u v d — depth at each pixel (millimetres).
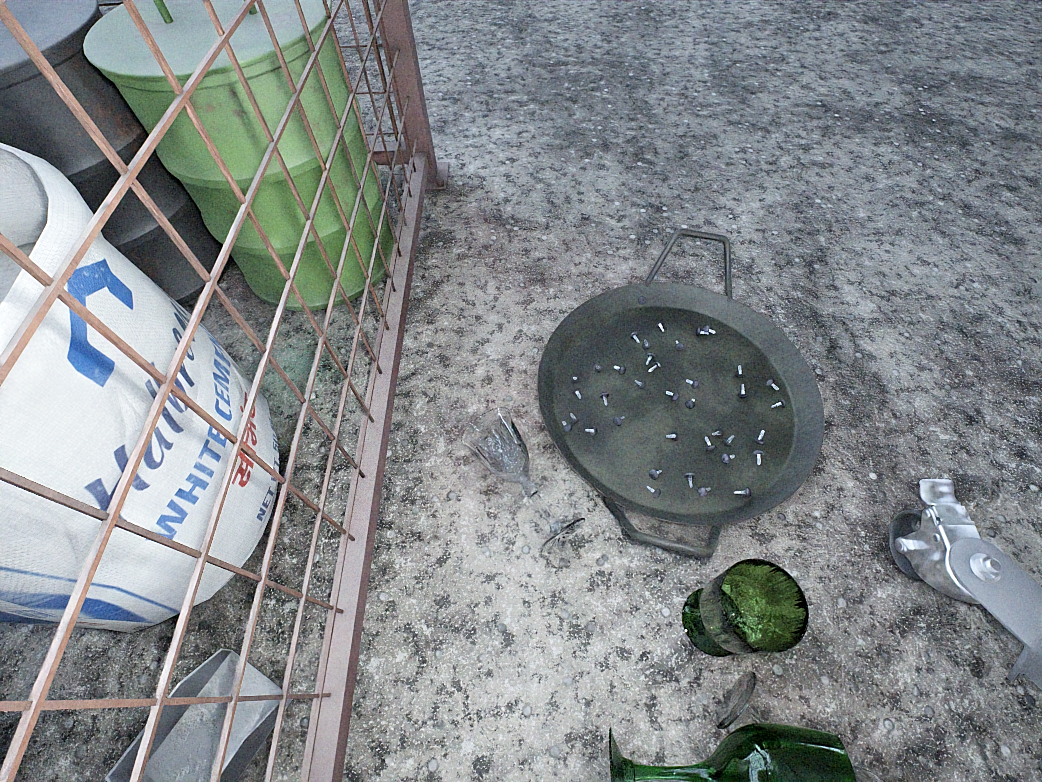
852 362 738
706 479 641
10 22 176
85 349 340
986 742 486
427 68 1235
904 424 681
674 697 515
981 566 469
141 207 694
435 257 870
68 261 201
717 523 578
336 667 473
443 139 1064
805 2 1425
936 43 1286
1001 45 1282
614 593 571
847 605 559
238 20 324
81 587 203
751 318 754
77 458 344
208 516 476
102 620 445
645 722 503
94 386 349
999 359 737
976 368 729
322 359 753
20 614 390
